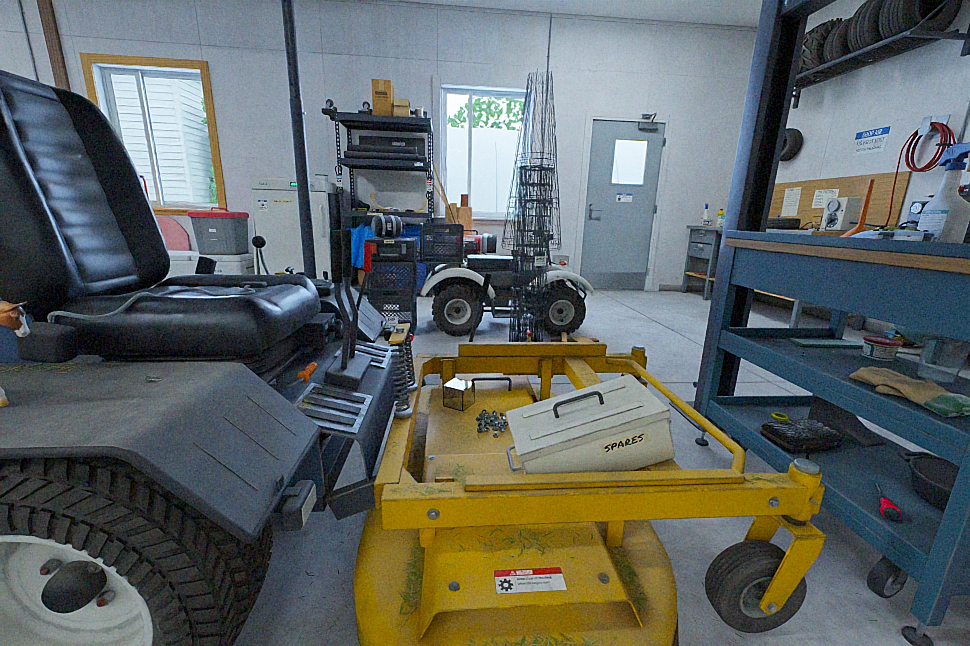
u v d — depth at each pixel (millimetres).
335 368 1082
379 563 868
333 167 4679
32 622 727
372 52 4426
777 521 900
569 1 4229
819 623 971
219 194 4632
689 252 5162
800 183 4333
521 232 2753
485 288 1585
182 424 608
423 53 4470
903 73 3385
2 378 707
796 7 1453
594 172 4944
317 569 1074
